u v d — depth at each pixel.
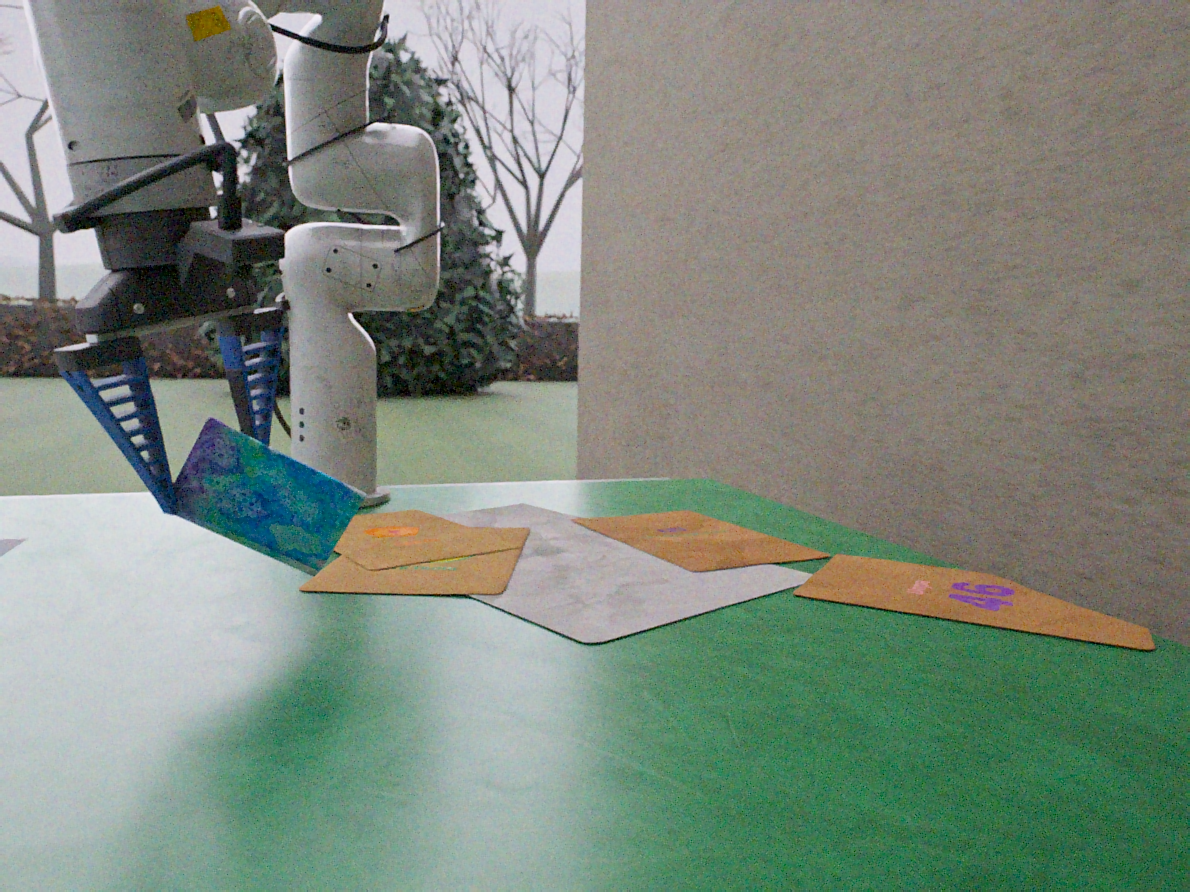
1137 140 0.876
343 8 0.827
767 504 1.023
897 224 1.232
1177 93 0.836
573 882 0.293
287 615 0.571
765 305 1.588
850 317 1.341
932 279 1.165
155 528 0.824
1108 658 0.523
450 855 0.307
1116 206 0.900
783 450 1.536
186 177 0.477
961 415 1.118
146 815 0.328
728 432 1.735
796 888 0.292
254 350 0.557
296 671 0.475
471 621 0.567
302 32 0.870
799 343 1.481
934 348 1.164
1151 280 0.864
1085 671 0.500
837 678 0.481
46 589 0.618
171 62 0.467
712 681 0.473
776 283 1.550
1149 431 0.869
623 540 0.802
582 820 0.331
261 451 0.519
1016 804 0.350
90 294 0.475
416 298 0.958
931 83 1.161
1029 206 1.008
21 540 0.763
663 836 0.322
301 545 0.550
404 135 0.910
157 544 0.760
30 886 0.285
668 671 0.486
